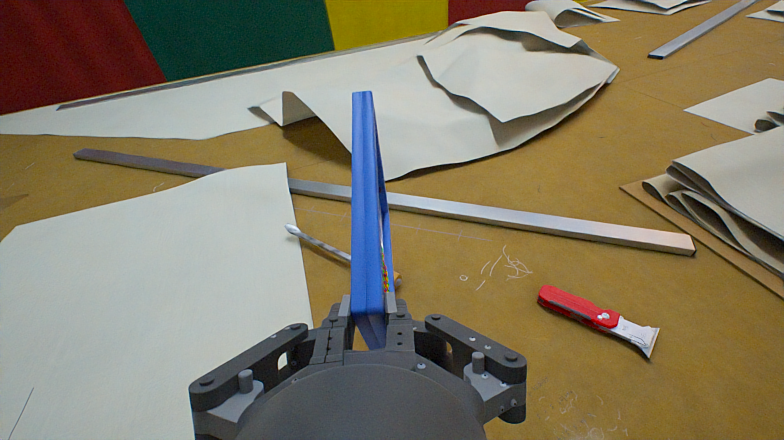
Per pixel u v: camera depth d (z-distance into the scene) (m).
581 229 0.679
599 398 0.461
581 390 0.471
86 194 0.987
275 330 0.585
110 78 2.448
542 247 0.676
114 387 0.534
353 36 2.863
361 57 1.802
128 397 0.519
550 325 0.548
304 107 1.157
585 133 0.997
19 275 0.748
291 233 0.743
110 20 2.265
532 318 0.560
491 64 1.140
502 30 1.465
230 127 1.256
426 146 0.935
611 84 1.245
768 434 0.413
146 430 0.481
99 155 1.135
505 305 0.583
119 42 2.352
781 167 0.683
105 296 0.680
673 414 0.439
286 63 1.819
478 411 0.110
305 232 0.775
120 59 2.425
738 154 0.700
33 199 0.992
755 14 1.716
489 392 0.125
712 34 1.564
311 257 0.713
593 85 1.087
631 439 0.423
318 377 0.085
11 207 0.970
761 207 0.624
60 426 0.494
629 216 0.720
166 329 0.607
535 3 2.023
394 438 0.064
